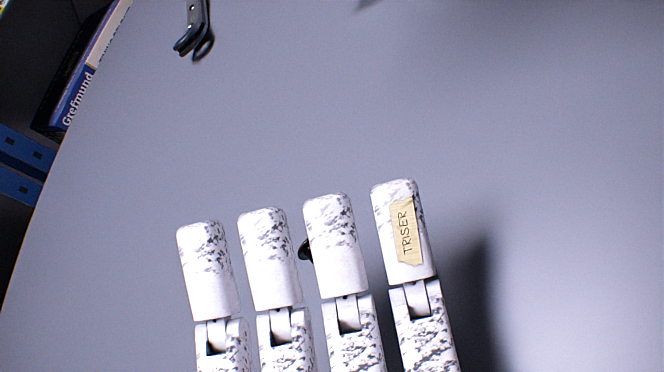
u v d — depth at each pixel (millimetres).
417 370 123
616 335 127
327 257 136
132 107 423
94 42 731
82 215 402
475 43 207
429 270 134
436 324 129
